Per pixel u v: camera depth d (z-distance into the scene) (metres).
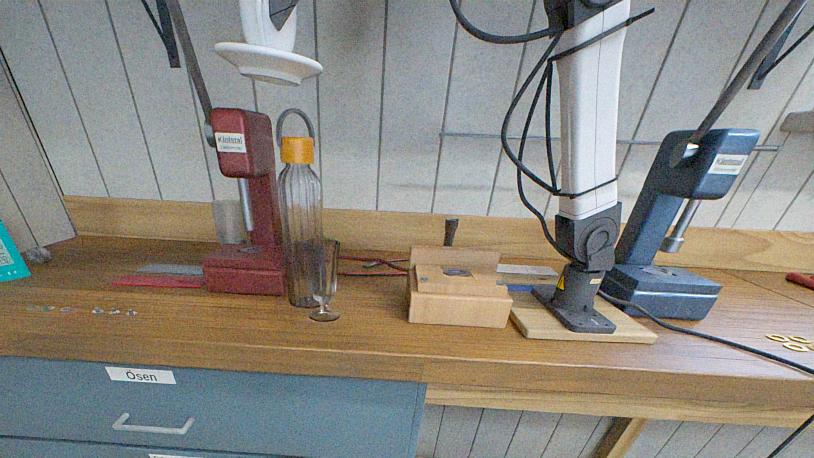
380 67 0.756
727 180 0.546
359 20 0.715
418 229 0.927
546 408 0.612
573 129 0.449
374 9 0.704
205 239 0.977
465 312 0.568
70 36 0.757
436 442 1.426
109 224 0.970
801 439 1.295
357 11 0.707
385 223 0.923
